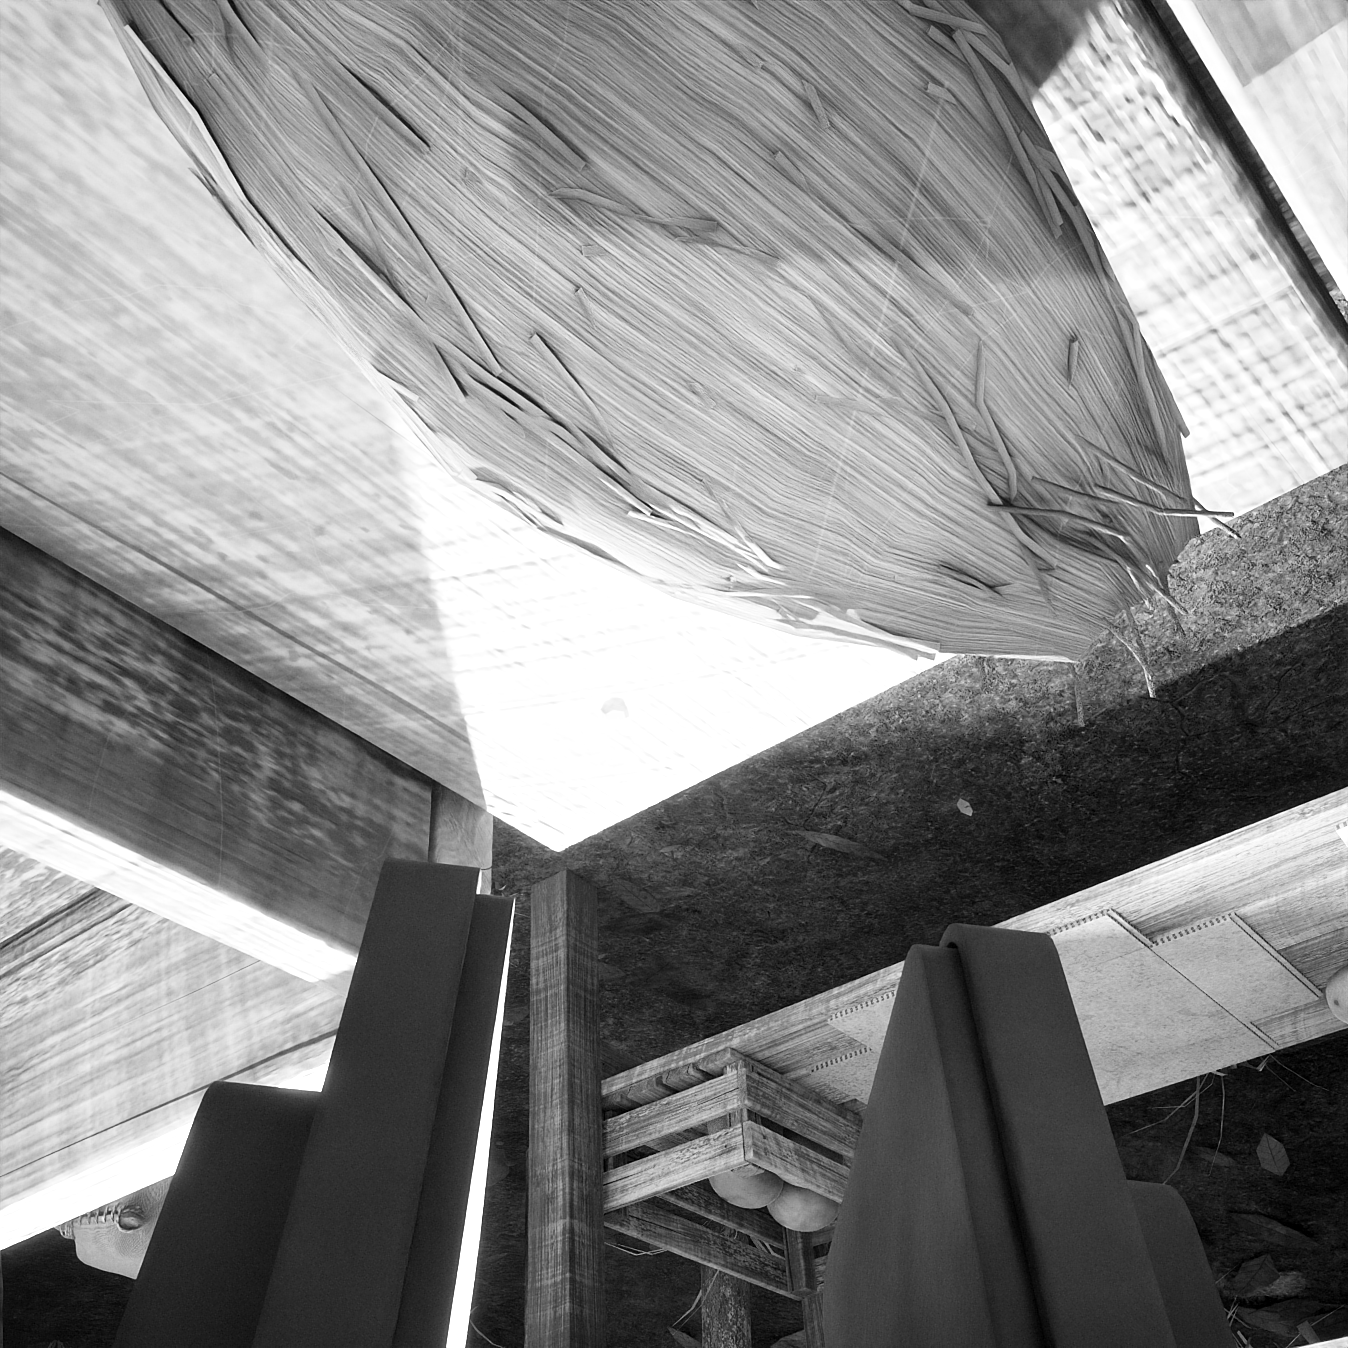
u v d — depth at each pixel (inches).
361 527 12.13
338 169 8.69
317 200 8.72
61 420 11.18
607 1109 73.00
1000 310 9.53
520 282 9.17
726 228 9.16
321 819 13.64
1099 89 9.51
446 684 13.66
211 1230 2.87
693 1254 75.07
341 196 8.76
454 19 8.41
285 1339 2.34
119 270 10.23
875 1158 3.57
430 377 9.43
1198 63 12.99
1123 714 69.73
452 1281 2.52
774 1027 68.29
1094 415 10.00
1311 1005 68.60
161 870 12.15
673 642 13.35
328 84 8.51
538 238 9.03
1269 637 65.97
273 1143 3.05
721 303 9.44
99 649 12.48
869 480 10.11
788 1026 68.25
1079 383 9.84
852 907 81.78
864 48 8.66
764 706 14.09
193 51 8.31
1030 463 10.19
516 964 85.02
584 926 76.89
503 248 9.04
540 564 12.53
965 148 8.98
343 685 13.61
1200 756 72.47
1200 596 63.76
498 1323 130.01
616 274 9.21
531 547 12.38
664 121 8.81
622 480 9.89
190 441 11.38
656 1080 71.49
